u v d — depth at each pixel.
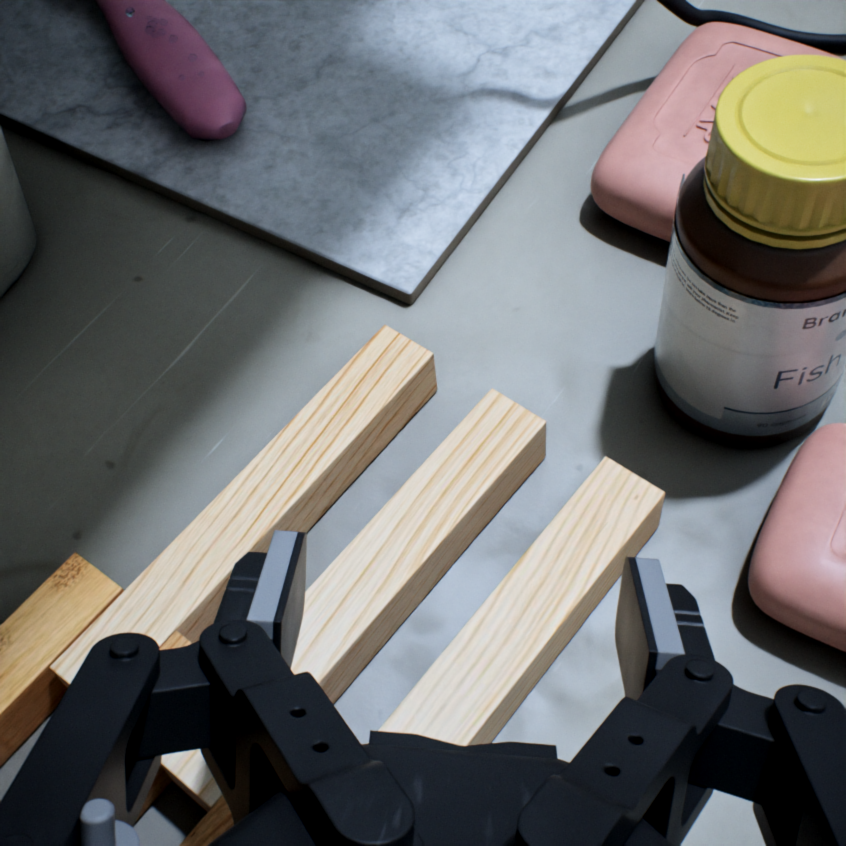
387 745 0.199
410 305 0.407
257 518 0.342
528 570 0.326
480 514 0.348
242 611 0.237
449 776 0.192
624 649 0.254
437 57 0.464
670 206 0.393
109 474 0.378
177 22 0.461
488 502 0.348
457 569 0.351
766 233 0.297
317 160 0.438
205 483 0.374
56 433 0.388
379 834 0.168
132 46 0.457
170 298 0.416
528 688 0.324
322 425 0.357
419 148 0.438
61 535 0.367
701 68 0.421
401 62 0.464
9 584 0.360
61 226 0.439
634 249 0.413
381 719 0.328
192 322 0.410
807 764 0.199
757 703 0.221
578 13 0.472
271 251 0.425
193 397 0.392
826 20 0.468
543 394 0.383
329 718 0.194
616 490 0.338
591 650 0.334
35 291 0.422
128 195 0.445
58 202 0.446
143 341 0.407
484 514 0.351
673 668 0.221
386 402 0.360
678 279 0.327
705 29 0.433
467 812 0.185
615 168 0.402
